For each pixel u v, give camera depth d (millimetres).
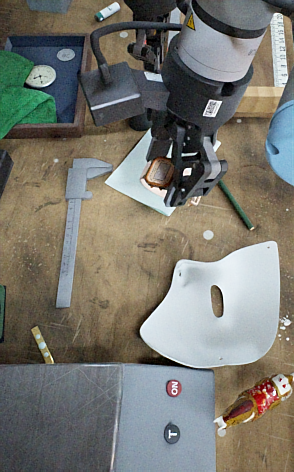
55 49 817
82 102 733
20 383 462
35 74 777
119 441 460
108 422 445
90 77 387
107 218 653
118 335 571
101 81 385
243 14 341
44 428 443
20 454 433
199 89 384
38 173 692
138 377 491
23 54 810
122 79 386
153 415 479
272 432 519
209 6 345
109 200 668
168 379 500
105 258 622
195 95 388
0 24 856
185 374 508
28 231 643
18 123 710
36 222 650
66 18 867
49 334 572
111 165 692
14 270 614
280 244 634
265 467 503
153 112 502
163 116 458
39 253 626
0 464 429
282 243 635
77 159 697
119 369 468
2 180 666
